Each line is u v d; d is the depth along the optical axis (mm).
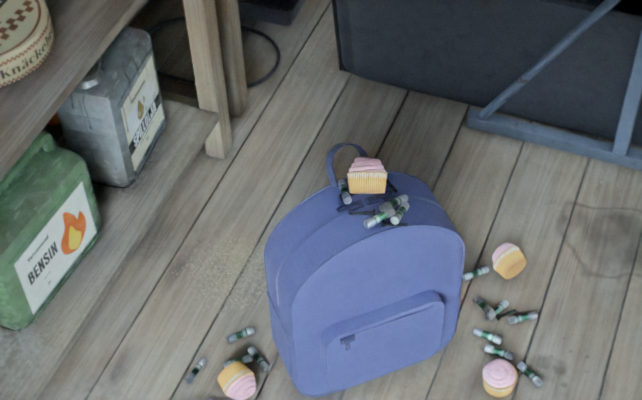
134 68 1968
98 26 1709
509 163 2293
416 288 1790
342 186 1692
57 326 1866
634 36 2099
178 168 2110
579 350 1977
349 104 2425
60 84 1620
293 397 1925
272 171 2293
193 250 2154
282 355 1876
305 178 2278
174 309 2059
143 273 2119
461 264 1804
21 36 1615
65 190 1827
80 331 1875
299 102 2433
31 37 1613
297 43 2570
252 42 2576
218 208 2227
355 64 2454
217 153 2310
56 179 1819
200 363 1961
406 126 2375
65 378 1962
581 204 2212
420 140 2345
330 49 2551
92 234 1957
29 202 1782
